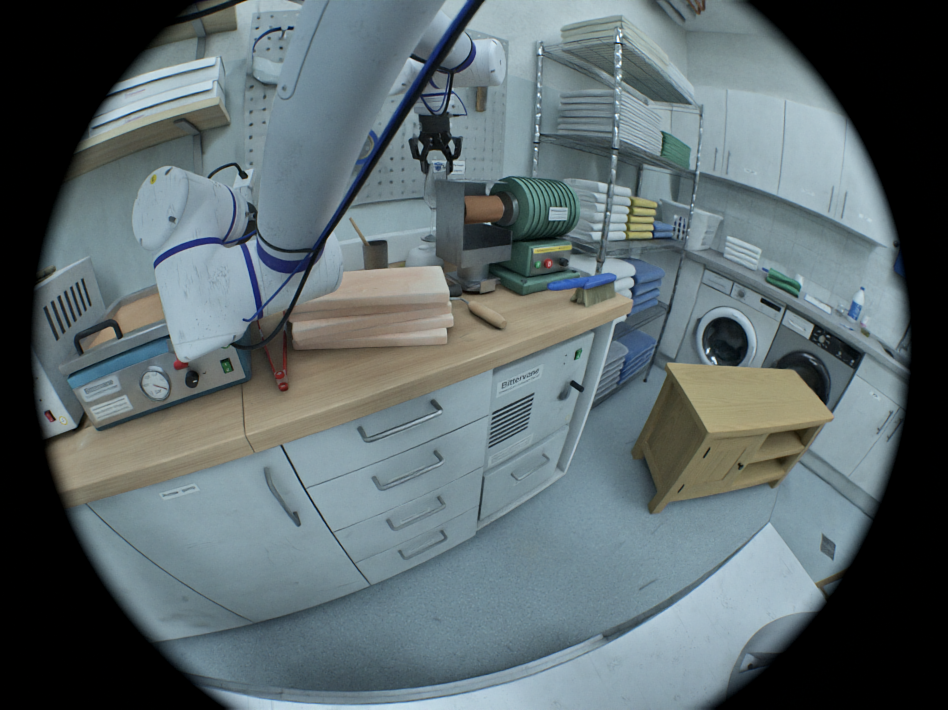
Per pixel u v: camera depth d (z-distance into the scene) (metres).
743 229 1.660
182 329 0.251
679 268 1.579
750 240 1.638
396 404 0.503
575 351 0.888
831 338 0.964
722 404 0.957
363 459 0.542
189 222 0.242
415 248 0.942
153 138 0.370
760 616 0.171
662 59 0.792
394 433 0.506
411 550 0.810
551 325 0.670
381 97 0.174
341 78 0.137
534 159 1.138
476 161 1.019
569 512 1.197
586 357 0.944
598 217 1.074
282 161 0.188
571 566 0.978
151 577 0.315
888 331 0.779
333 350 0.558
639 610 0.770
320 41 0.111
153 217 0.210
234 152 0.593
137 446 0.289
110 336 0.319
